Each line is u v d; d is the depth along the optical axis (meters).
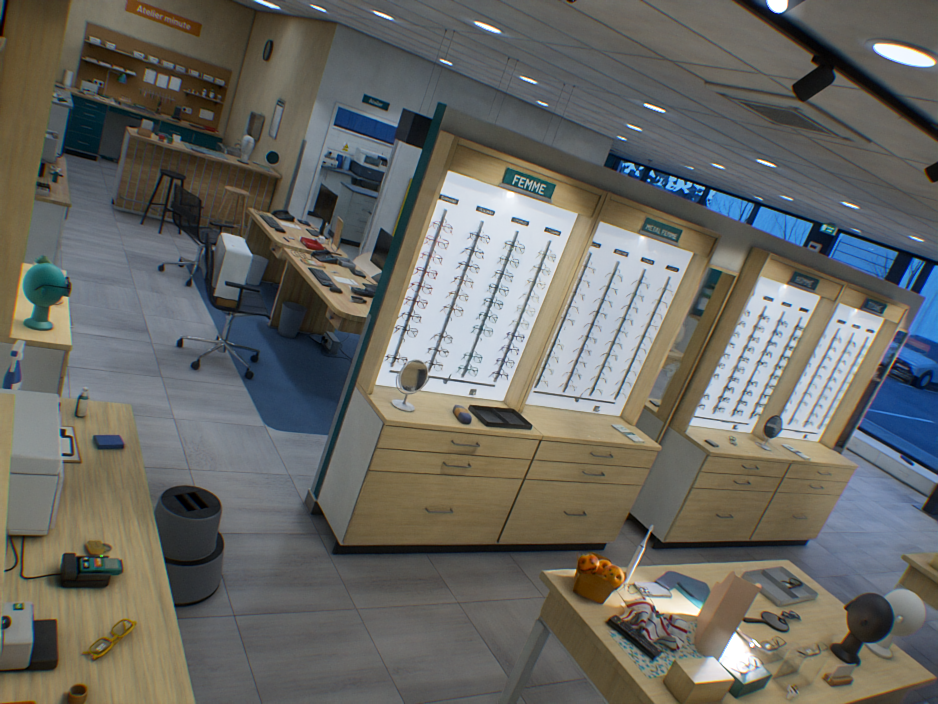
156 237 8.131
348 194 11.233
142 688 1.569
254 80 10.918
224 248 5.106
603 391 4.735
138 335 5.509
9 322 2.924
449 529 4.046
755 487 5.368
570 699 3.394
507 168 3.547
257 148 10.268
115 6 10.502
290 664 2.996
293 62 9.434
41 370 3.062
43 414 1.967
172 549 3.030
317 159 8.848
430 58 8.643
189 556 3.063
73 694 1.493
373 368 3.703
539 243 3.986
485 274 3.909
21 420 1.903
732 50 2.863
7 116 2.622
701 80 3.727
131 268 6.871
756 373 5.436
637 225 4.104
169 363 5.248
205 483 4.001
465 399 4.168
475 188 3.656
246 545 3.625
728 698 2.281
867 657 2.847
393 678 3.128
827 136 3.727
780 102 3.345
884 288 5.822
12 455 1.758
